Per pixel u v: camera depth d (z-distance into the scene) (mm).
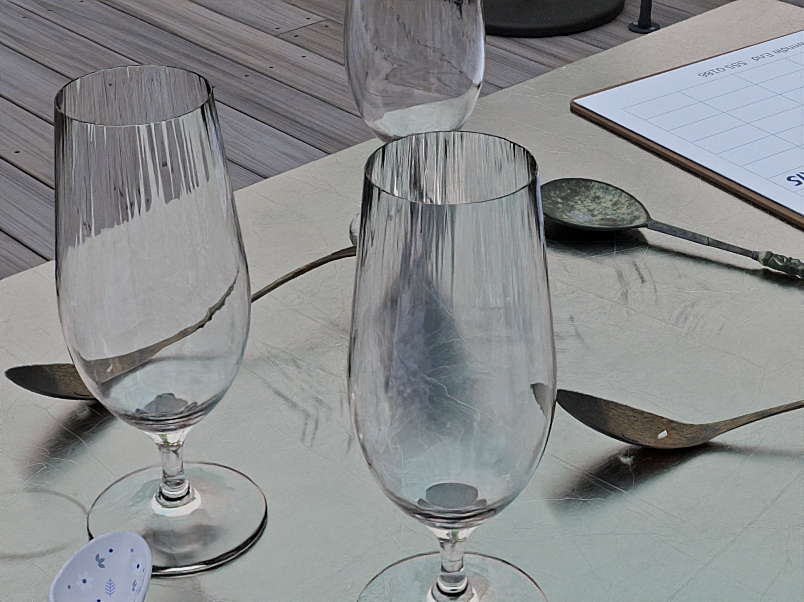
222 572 649
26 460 716
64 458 717
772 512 677
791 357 779
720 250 871
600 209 909
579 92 1056
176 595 638
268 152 3038
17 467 712
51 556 659
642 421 725
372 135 3095
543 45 3473
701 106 1022
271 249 880
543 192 913
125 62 3428
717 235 885
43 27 3612
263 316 819
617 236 886
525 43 3485
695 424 726
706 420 735
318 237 890
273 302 831
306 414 744
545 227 896
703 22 1160
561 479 698
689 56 1105
